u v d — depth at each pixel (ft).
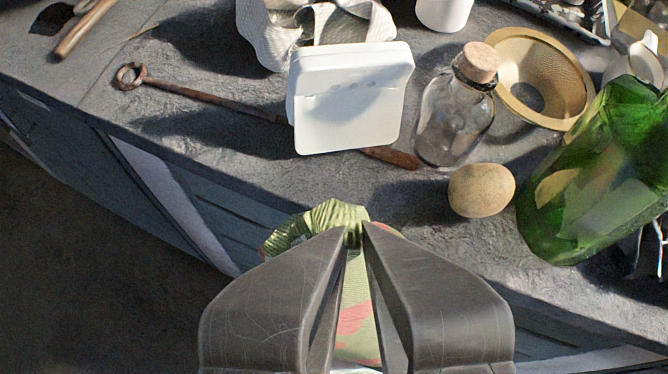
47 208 3.951
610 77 1.112
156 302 3.610
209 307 0.243
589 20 1.435
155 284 3.684
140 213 2.894
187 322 3.550
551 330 1.404
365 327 0.702
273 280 0.292
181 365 3.371
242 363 0.228
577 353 1.629
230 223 1.878
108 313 3.521
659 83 0.997
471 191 0.915
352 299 0.621
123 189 2.402
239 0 1.209
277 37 1.090
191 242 3.000
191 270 3.765
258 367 0.228
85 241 3.820
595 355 1.542
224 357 0.228
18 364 3.152
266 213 1.510
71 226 3.880
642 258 0.919
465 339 0.221
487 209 0.933
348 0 1.227
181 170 1.507
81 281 3.634
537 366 2.161
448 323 0.226
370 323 0.697
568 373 2.100
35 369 3.163
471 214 0.955
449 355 0.221
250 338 0.228
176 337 3.481
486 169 0.920
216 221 1.967
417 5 1.297
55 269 3.661
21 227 3.830
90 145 1.846
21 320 3.372
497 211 0.959
